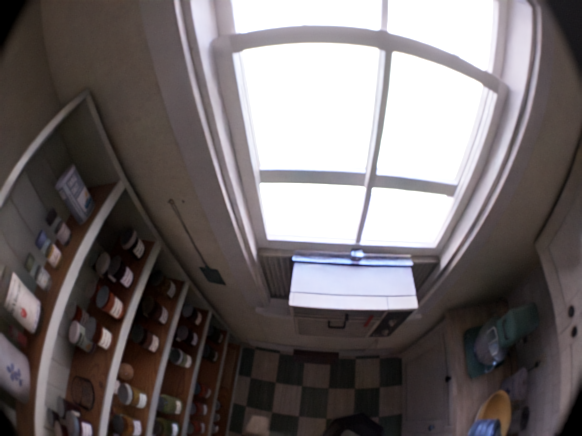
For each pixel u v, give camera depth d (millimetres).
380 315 669
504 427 274
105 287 466
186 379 875
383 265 703
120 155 485
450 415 595
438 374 825
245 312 1157
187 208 610
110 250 679
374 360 1523
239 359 1559
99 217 409
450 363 747
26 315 152
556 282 222
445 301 813
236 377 1470
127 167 517
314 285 697
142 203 627
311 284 700
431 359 953
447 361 780
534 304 376
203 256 794
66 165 414
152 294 848
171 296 805
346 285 683
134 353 673
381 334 796
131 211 585
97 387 355
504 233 450
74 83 292
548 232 299
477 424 251
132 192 539
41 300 249
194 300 1042
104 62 280
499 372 520
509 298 704
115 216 627
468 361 620
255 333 1453
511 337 387
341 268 723
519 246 466
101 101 354
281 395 1452
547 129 160
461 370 628
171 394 819
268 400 1433
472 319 753
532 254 469
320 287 690
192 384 856
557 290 208
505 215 403
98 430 267
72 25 163
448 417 603
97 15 185
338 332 799
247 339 1608
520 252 485
